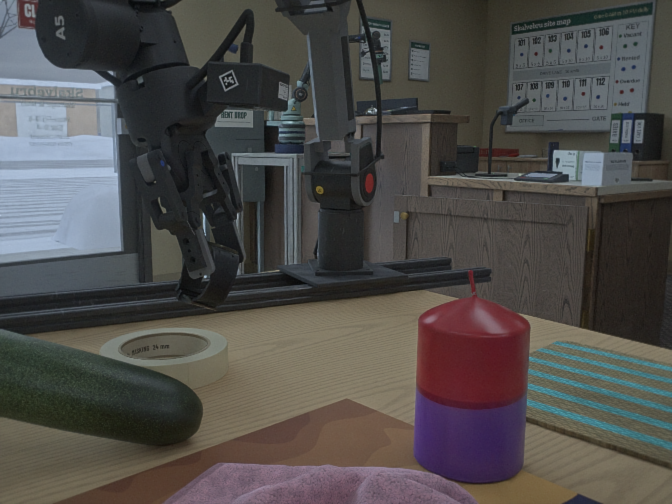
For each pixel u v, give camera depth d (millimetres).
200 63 4084
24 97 3459
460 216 2770
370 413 498
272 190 4208
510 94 5563
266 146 4213
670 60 4544
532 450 447
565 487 399
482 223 2713
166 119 531
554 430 477
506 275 2678
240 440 452
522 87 5466
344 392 548
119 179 3925
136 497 380
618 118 4518
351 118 867
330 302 852
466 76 5614
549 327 743
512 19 5493
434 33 5310
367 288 888
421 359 409
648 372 588
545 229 2557
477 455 392
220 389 553
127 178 3940
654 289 2869
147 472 408
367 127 3454
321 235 903
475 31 5610
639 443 450
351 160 860
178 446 450
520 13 5428
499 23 5596
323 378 580
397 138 3290
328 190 888
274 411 509
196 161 546
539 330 731
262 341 686
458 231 2784
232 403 524
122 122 3813
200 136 585
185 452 442
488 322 389
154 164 503
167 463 420
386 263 1012
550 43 5227
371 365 614
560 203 2618
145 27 533
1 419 492
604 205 2518
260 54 4339
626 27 4745
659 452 437
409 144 3230
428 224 2867
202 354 568
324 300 859
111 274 3955
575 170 2824
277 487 301
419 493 292
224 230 598
